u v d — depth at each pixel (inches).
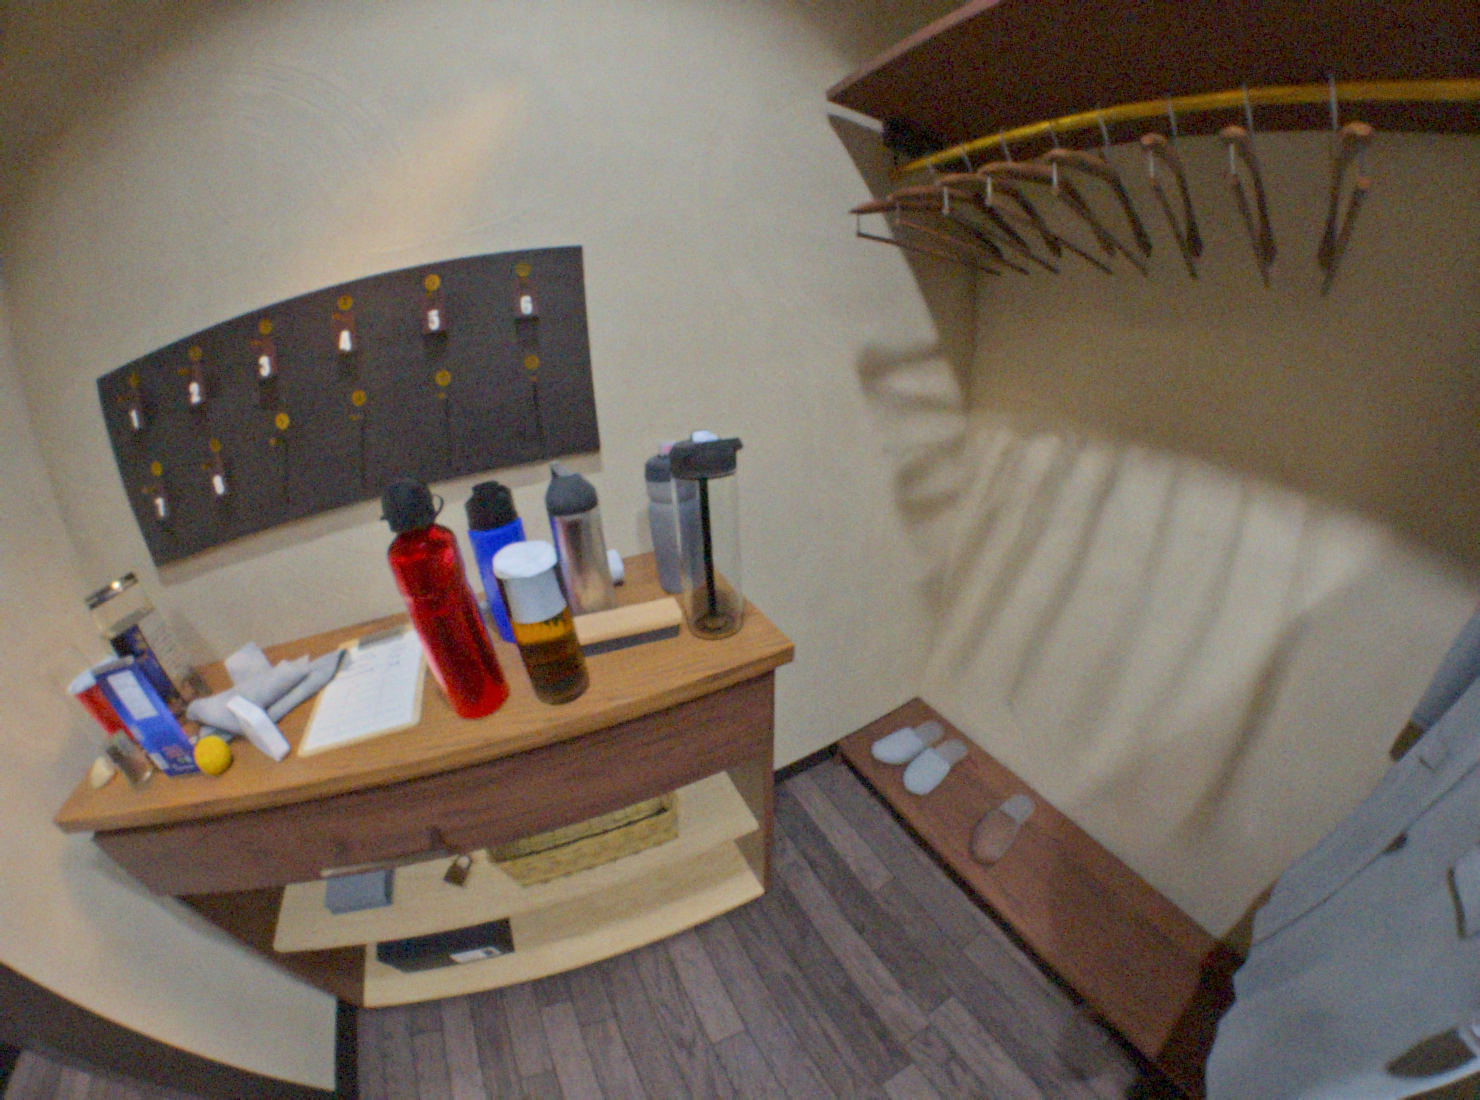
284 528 17.69
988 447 39.69
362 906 18.52
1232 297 15.23
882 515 40.04
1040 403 33.02
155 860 6.94
